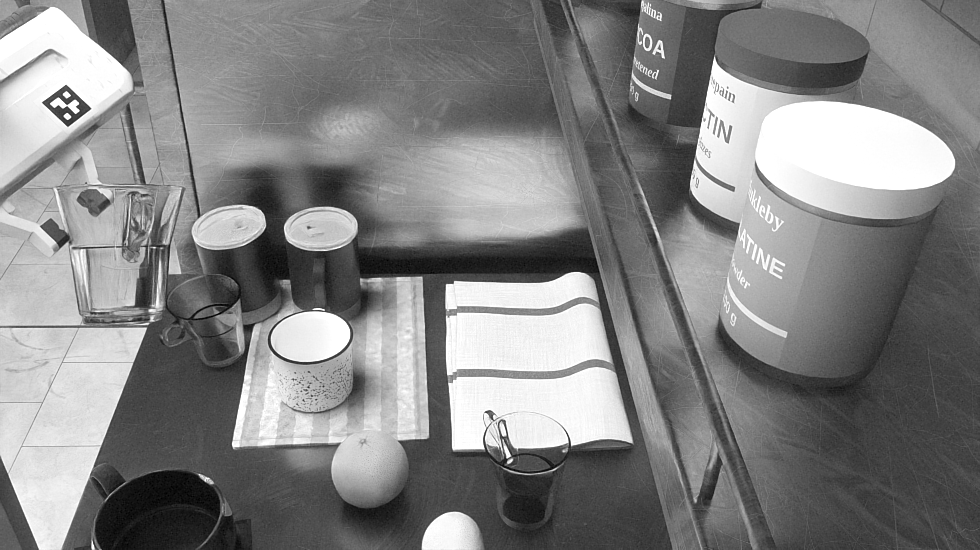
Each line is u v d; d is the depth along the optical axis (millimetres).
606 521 891
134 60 3954
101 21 3645
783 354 406
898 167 364
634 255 492
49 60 594
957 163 598
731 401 401
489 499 907
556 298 1166
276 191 1154
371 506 869
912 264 384
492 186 1170
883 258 369
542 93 1097
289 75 1063
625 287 469
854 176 356
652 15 585
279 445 950
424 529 873
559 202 1190
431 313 1147
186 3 1005
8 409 2206
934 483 366
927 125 644
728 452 324
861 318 388
